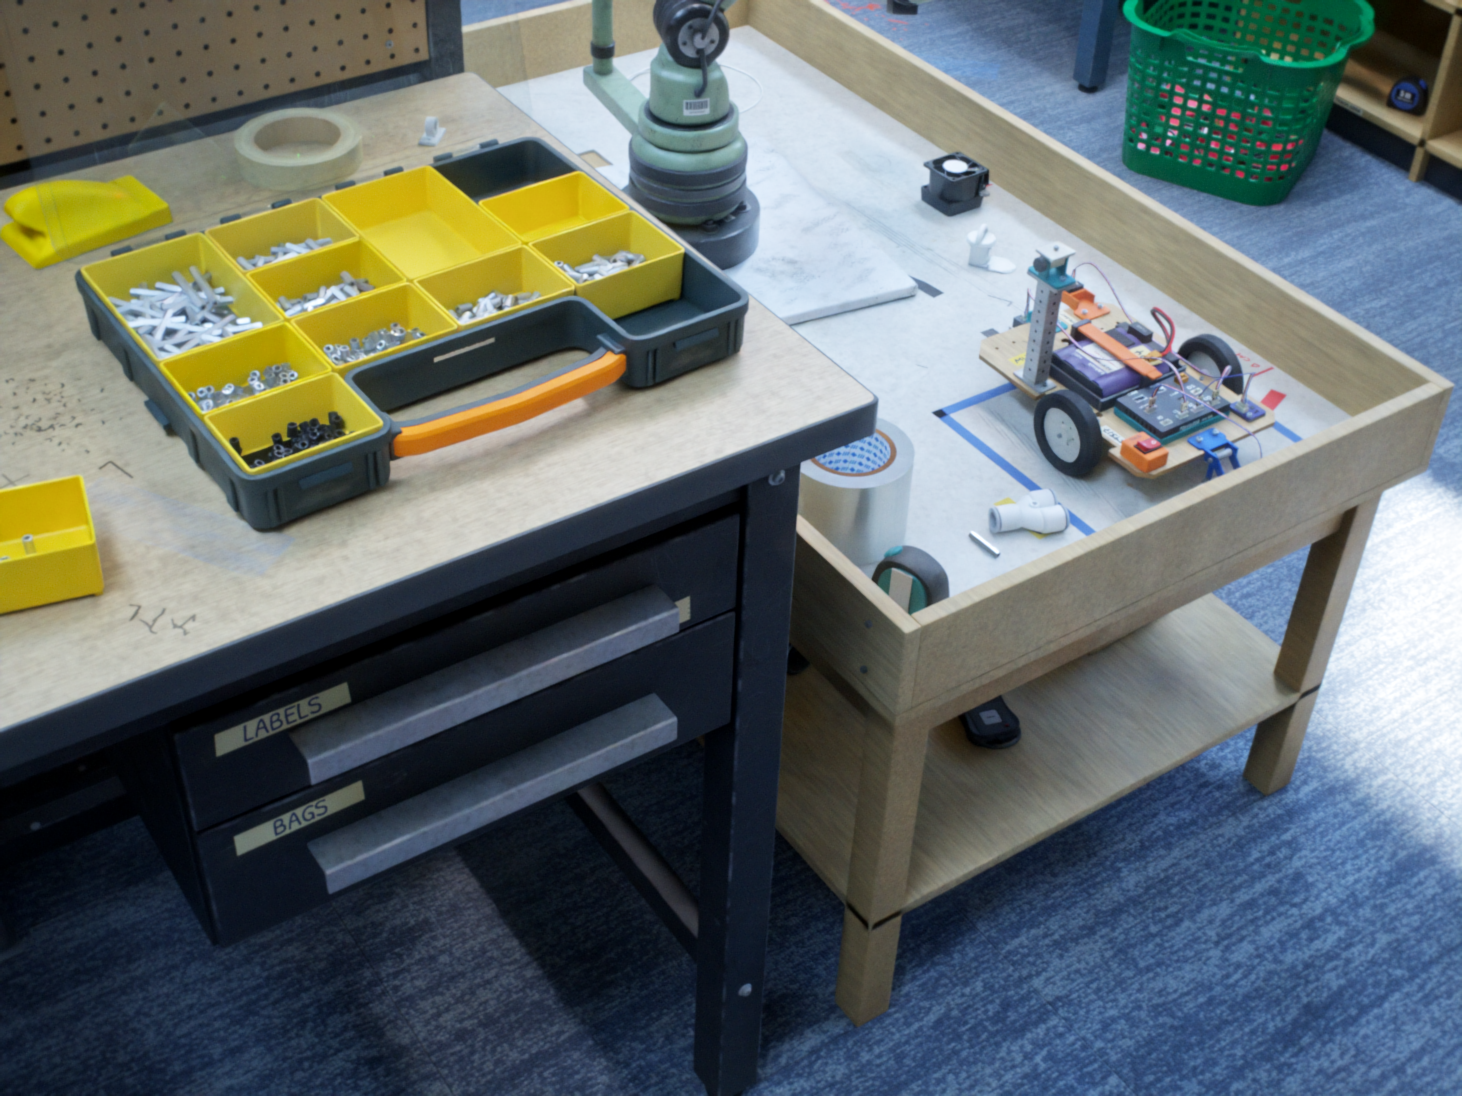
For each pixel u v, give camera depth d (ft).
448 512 4.130
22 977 6.679
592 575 4.492
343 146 5.277
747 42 9.032
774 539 4.795
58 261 4.891
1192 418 6.253
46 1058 6.416
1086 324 6.598
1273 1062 6.568
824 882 7.158
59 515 3.988
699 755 7.663
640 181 7.136
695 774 7.579
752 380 4.568
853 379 4.585
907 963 6.867
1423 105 11.804
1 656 3.724
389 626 4.233
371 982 6.722
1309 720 7.394
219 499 4.140
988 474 6.377
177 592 3.893
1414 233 11.260
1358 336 6.567
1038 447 6.508
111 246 4.972
